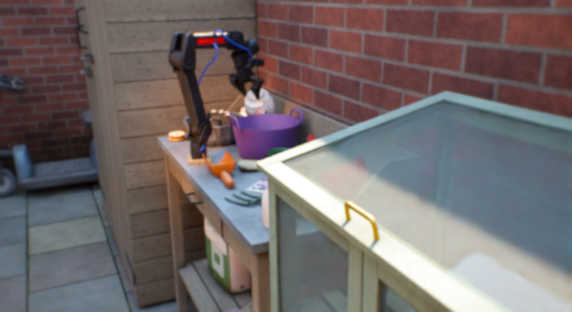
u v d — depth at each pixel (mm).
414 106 1283
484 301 641
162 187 2552
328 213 907
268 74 2477
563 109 1109
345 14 1801
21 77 4423
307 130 2110
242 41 2033
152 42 2353
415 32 1487
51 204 4034
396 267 734
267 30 2417
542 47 1134
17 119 4496
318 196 971
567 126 1012
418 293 701
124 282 2944
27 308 2744
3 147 4514
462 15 1322
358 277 876
